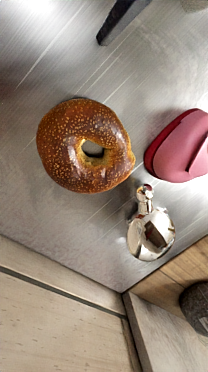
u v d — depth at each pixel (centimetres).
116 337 27.2
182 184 24.7
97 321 26.5
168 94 18.5
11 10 13.5
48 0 13.6
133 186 23.4
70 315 23.6
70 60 15.7
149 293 37.2
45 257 27.4
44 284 24.0
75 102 15.5
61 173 17.5
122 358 25.3
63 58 15.5
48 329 20.1
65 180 18.1
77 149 17.2
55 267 27.5
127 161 19.1
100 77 16.7
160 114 19.4
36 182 20.7
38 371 16.7
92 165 18.7
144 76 17.3
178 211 27.1
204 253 33.7
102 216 24.9
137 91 17.9
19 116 17.1
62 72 16.0
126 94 17.8
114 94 17.6
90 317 26.0
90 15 14.5
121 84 17.3
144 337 28.9
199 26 16.1
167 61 17.0
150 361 26.2
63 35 14.8
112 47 15.8
